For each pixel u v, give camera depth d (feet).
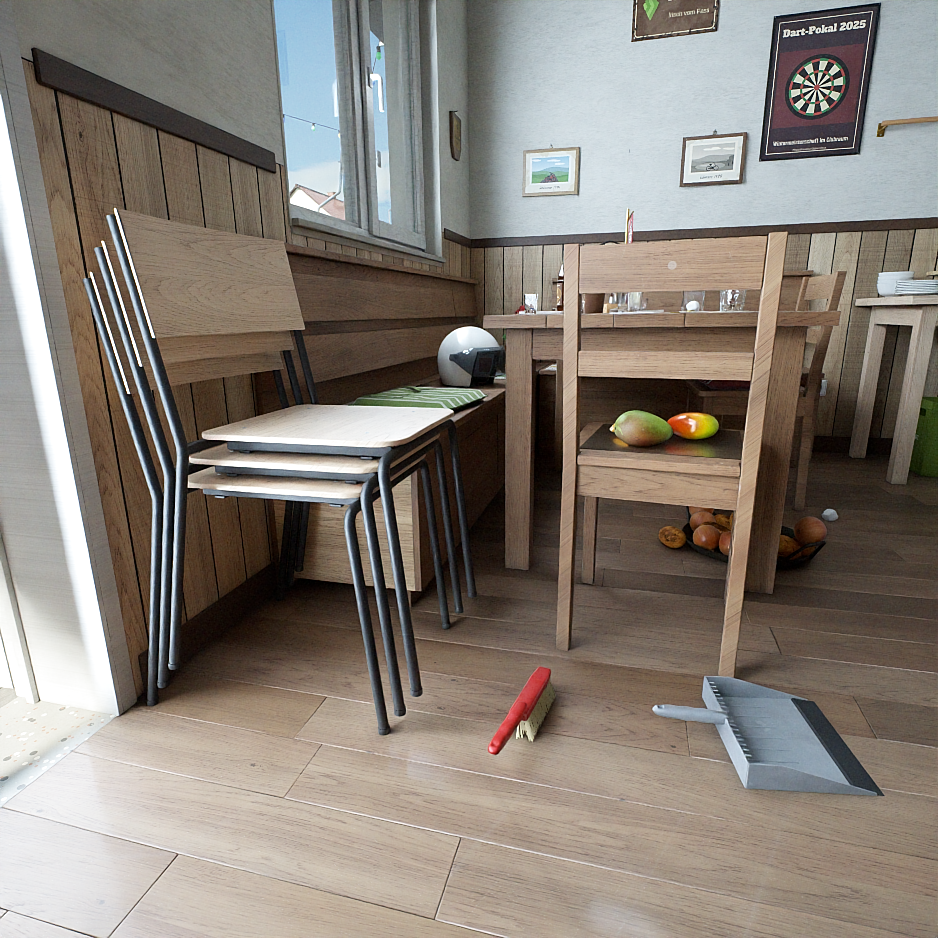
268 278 4.389
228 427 3.734
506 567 6.023
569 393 4.045
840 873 2.724
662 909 2.571
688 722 3.735
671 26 9.665
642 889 2.661
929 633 4.714
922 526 7.016
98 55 3.476
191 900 2.640
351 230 7.264
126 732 3.717
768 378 3.559
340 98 7.200
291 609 5.244
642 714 3.816
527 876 2.730
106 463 3.690
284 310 4.514
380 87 7.308
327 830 2.991
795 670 4.260
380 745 3.574
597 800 3.149
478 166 10.996
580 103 10.306
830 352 10.273
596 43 10.020
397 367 8.009
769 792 3.185
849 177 9.579
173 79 4.036
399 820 3.042
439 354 7.954
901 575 5.741
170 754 3.525
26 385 3.370
